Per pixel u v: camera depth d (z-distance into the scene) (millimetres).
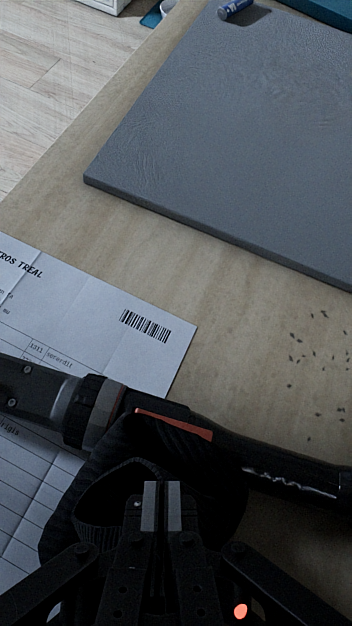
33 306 349
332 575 278
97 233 393
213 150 449
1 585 256
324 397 338
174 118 468
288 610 158
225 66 526
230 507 282
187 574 163
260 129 474
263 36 569
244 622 174
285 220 412
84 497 258
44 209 400
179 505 209
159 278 376
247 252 401
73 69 1786
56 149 440
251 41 560
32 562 264
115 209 410
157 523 197
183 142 451
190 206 408
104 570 177
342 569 280
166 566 188
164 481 238
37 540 270
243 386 335
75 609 169
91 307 355
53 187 415
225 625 153
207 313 364
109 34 1939
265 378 341
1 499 279
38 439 299
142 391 324
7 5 1965
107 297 361
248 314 368
